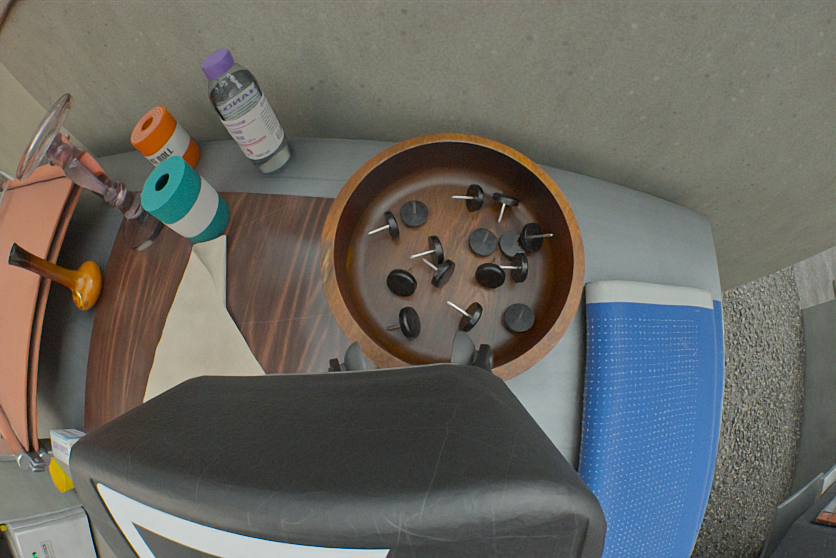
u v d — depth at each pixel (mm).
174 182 241
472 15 231
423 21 244
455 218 343
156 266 324
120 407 262
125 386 272
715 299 348
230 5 199
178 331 298
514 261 317
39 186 238
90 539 482
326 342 312
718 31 149
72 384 255
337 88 344
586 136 366
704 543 1100
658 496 252
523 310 285
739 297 1630
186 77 290
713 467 261
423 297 317
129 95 288
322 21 243
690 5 142
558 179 383
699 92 230
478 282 314
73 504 499
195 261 314
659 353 303
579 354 320
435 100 355
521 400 305
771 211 355
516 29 238
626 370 295
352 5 225
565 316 255
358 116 396
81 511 535
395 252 329
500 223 343
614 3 178
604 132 349
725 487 1222
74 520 439
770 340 1536
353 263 317
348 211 288
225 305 314
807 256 422
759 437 1323
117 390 268
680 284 351
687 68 210
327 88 343
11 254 126
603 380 282
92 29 135
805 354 1504
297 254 338
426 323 309
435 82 326
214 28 224
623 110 303
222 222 332
